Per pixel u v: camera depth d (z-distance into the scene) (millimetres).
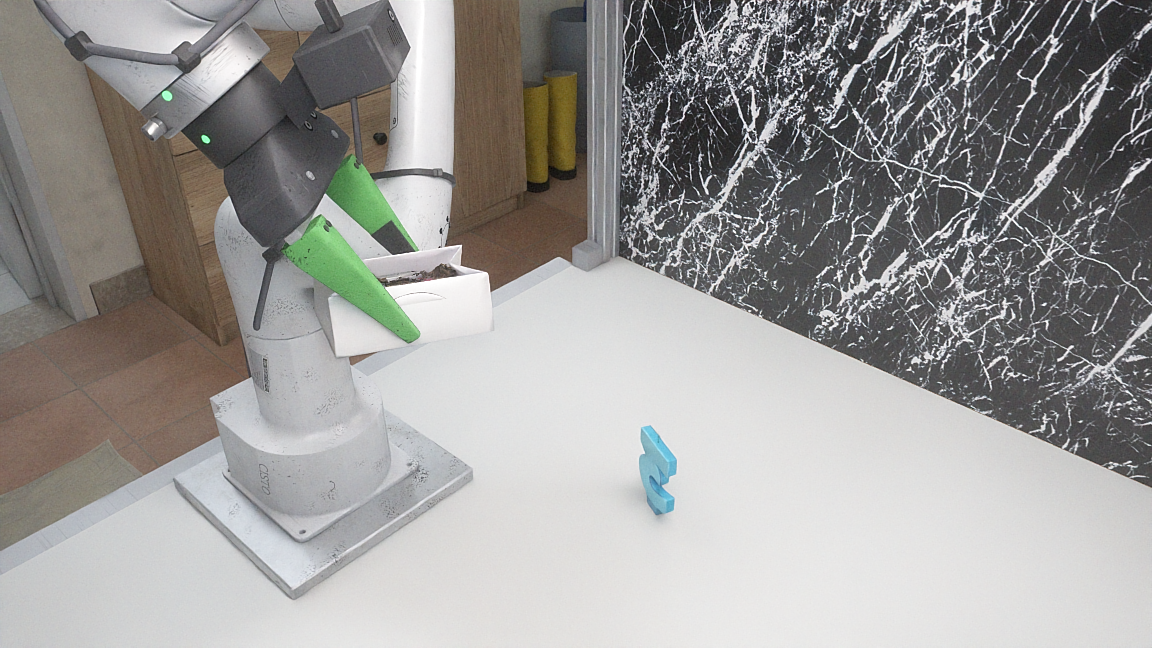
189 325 2595
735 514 840
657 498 826
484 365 1030
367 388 850
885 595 764
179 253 2435
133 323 2606
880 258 960
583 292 1153
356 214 622
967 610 750
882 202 932
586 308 1123
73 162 2442
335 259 535
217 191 2306
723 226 1085
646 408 965
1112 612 747
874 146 912
